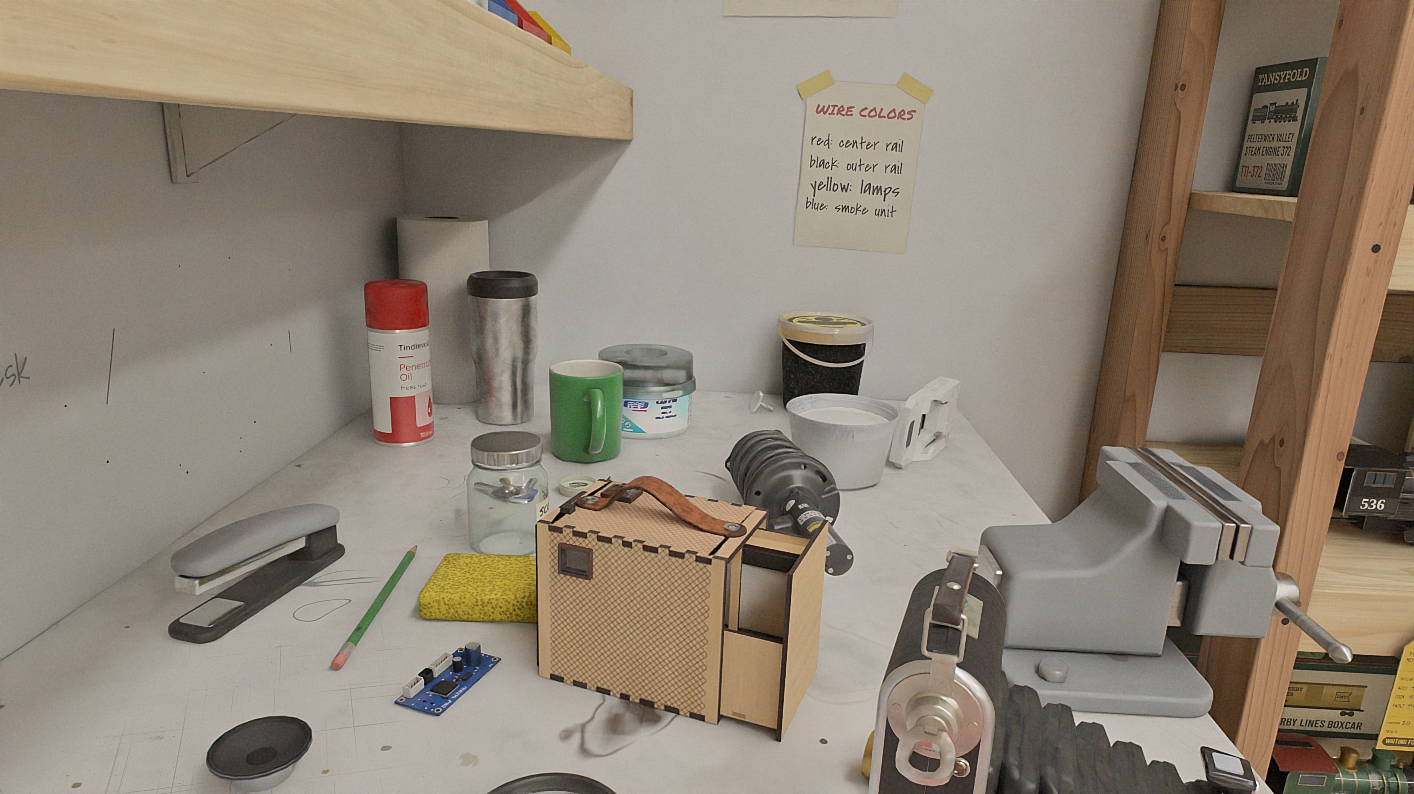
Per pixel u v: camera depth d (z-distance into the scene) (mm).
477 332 1021
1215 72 1103
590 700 539
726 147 1150
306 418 939
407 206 1186
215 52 245
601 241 1189
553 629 547
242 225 802
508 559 668
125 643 578
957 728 284
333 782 462
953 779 297
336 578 674
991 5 1092
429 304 1089
